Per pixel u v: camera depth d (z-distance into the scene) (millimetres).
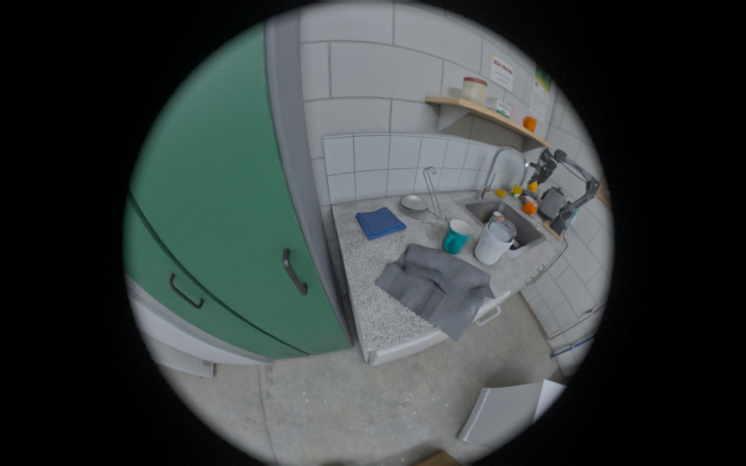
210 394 572
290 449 447
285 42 108
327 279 437
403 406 746
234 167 145
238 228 200
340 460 436
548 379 580
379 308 390
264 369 868
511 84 420
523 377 702
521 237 740
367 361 919
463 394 749
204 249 198
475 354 957
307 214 287
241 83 86
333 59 330
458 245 478
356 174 662
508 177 903
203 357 600
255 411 608
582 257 594
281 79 125
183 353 512
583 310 533
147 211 107
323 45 281
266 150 148
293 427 587
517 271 454
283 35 91
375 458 458
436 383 845
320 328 556
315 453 459
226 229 193
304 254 275
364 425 652
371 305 396
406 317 372
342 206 714
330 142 540
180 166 108
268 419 590
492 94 480
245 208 185
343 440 561
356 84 415
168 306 252
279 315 411
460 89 467
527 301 1174
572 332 594
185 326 335
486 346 987
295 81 233
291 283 322
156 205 114
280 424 583
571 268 701
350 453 486
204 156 119
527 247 537
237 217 189
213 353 530
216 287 265
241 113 109
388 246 543
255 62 75
